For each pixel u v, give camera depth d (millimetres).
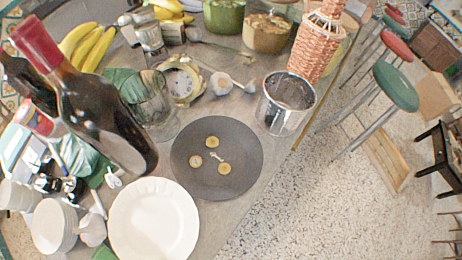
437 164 899
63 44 272
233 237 1136
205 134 340
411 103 514
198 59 369
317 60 237
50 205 269
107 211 314
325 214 1156
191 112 357
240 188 304
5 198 243
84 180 313
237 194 298
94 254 270
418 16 1203
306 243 1116
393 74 550
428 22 1047
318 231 1131
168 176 327
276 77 287
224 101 363
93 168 317
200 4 477
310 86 268
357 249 1091
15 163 346
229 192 304
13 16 496
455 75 1764
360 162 1241
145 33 265
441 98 1009
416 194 1169
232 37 421
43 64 85
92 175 324
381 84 567
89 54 367
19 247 1109
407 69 1637
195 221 294
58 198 321
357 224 1132
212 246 299
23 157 336
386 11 940
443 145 828
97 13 897
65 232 264
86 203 318
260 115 320
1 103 803
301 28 209
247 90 342
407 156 1259
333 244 1107
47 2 509
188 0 477
